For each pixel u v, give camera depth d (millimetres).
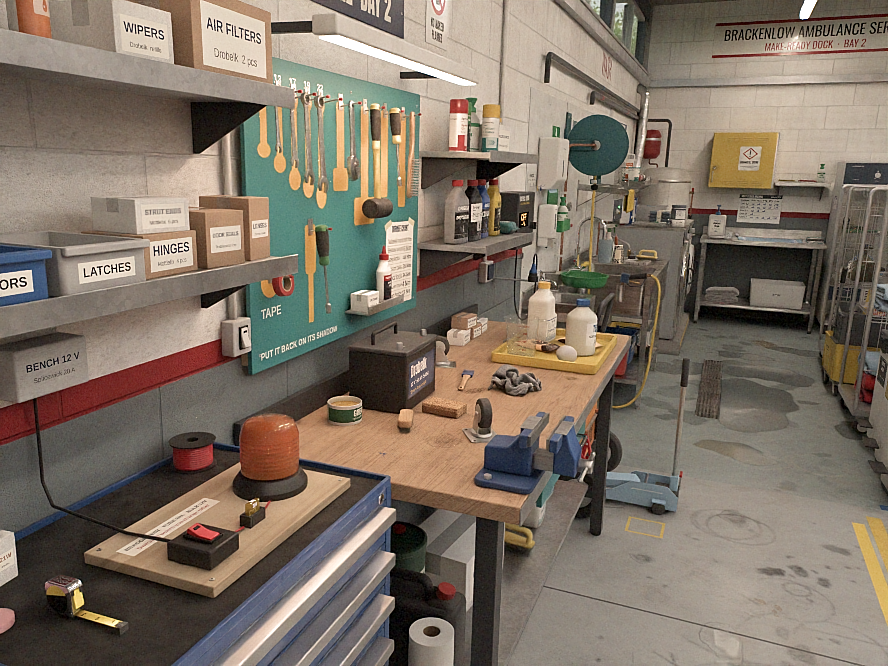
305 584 1132
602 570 2920
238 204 1393
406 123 2336
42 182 1171
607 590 2784
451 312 3003
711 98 7838
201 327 1559
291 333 1834
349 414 1890
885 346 4213
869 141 7397
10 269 904
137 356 1397
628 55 6337
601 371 2475
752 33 7582
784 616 2667
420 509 2908
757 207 7875
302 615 1090
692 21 7765
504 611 2244
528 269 4099
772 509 3502
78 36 1087
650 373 5777
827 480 3858
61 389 1174
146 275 1155
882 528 3357
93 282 1022
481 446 1780
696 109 7911
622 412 4825
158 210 1184
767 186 7534
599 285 4372
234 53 1271
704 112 7888
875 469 3633
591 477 3269
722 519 3383
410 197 2343
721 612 2674
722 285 8160
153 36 1117
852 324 5144
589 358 2602
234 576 1077
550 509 2917
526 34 3582
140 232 1158
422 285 2681
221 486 1349
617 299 4698
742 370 5946
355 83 2004
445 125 2726
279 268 1415
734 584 2857
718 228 7813
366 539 1274
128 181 1332
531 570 2474
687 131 7986
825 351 5595
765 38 7549
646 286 4712
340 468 1464
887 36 7179
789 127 7625
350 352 2004
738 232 7979
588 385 2310
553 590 2771
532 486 1534
